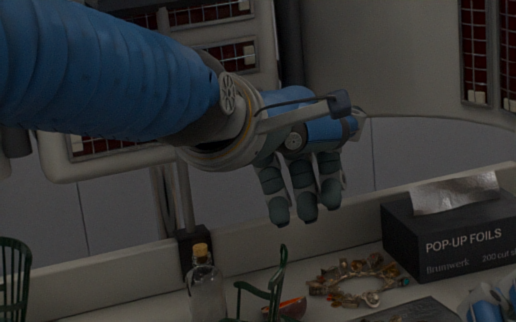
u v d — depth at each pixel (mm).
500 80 1064
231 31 1110
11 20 474
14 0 478
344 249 1174
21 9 481
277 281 826
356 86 1176
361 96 1178
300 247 1150
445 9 1101
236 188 1550
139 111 630
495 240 1072
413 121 1624
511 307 731
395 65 1153
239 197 1556
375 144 1612
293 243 1146
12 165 1420
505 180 1222
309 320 1013
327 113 772
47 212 1457
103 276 1077
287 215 1020
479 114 1110
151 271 1095
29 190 1439
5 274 976
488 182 1116
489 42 1064
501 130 1688
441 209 1104
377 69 1161
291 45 1154
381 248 1165
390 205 1136
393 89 1163
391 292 1054
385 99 1171
